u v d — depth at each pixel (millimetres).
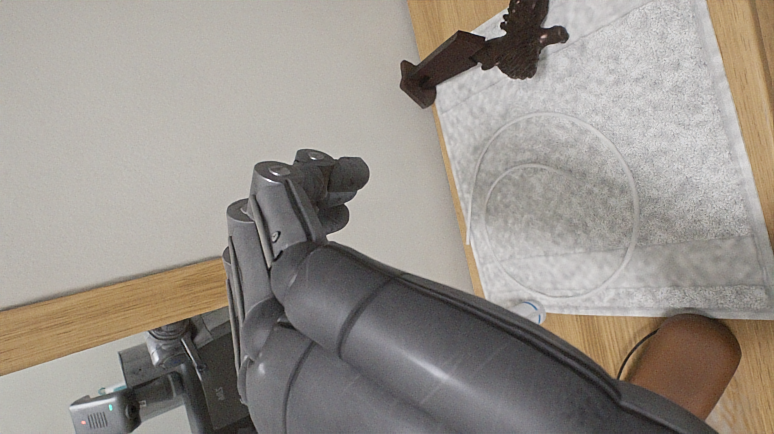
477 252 559
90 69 374
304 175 144
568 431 78
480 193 534
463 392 83
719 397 347
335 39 524
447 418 86
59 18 365
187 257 402
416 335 87
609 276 422
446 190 604
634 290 406
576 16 396
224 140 434
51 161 351
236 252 147
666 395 365
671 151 357
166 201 397
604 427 78
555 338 89
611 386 84
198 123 421
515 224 501
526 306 485
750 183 320
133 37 396
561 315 481
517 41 416
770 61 738
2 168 333
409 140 575
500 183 506
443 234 592
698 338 339
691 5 326
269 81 469
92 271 359
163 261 390
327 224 207
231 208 156
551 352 85
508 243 515
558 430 78
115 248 370
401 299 91
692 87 336
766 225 321
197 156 417
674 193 362
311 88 498
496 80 480
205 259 411
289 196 126
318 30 512
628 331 423
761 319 332
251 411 121
